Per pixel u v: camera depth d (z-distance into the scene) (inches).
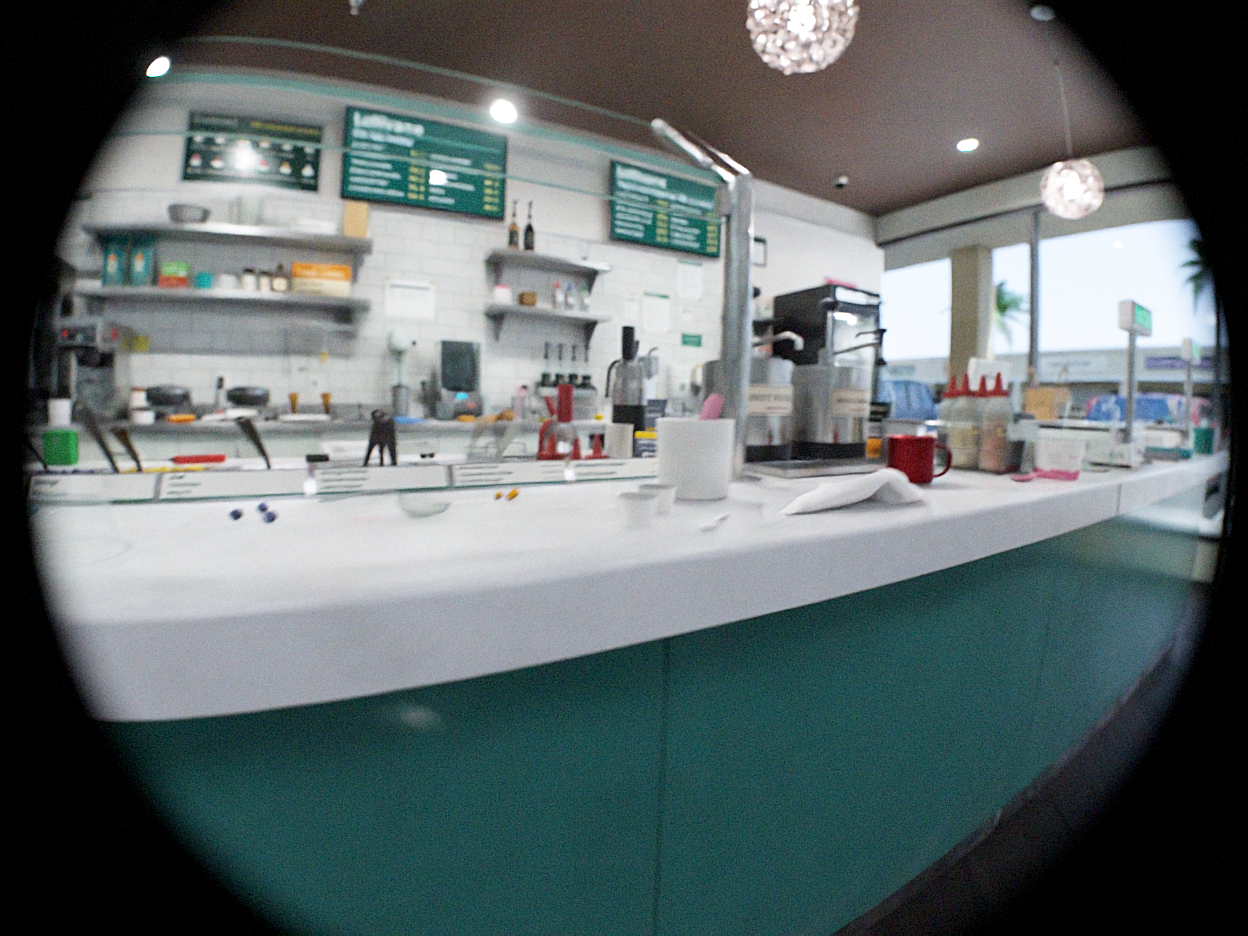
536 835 20.14
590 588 15.70
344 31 93.09
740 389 34.40
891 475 26.63
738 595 18.44
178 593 11.82
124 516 19.14
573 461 32.34
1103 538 46.49
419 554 16.43
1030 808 45.31
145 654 10.44
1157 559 59.00
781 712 26.10
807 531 20.63
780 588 19.38
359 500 25.04
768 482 34.19
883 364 52.84
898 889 35.72
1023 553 37.55
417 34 96.33
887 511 24.90
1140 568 54.73
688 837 23.92
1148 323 46.47
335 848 16.48
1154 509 55.88
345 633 12.59
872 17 88.25
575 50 103.57
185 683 10.88
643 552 17.25
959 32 88.41
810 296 157.56
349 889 16.71
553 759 20.28
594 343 144.53
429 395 125.39
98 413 79.45
